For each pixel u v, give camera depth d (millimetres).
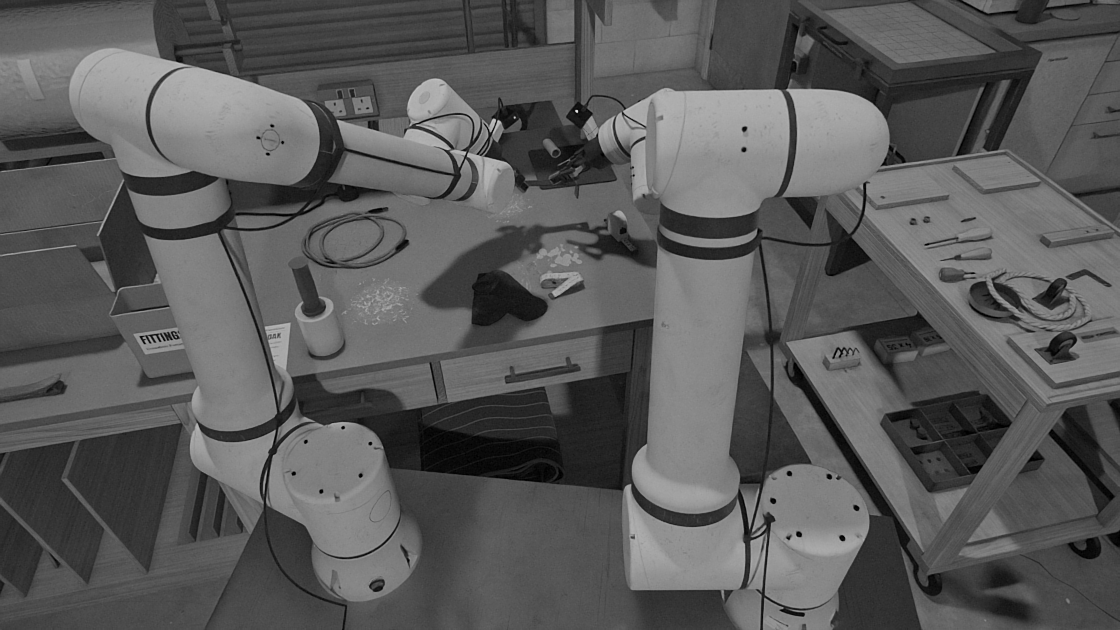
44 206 1560
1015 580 1977
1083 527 1920
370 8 3887
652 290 1558
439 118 1352
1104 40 2733
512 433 1823
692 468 949
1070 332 1434
